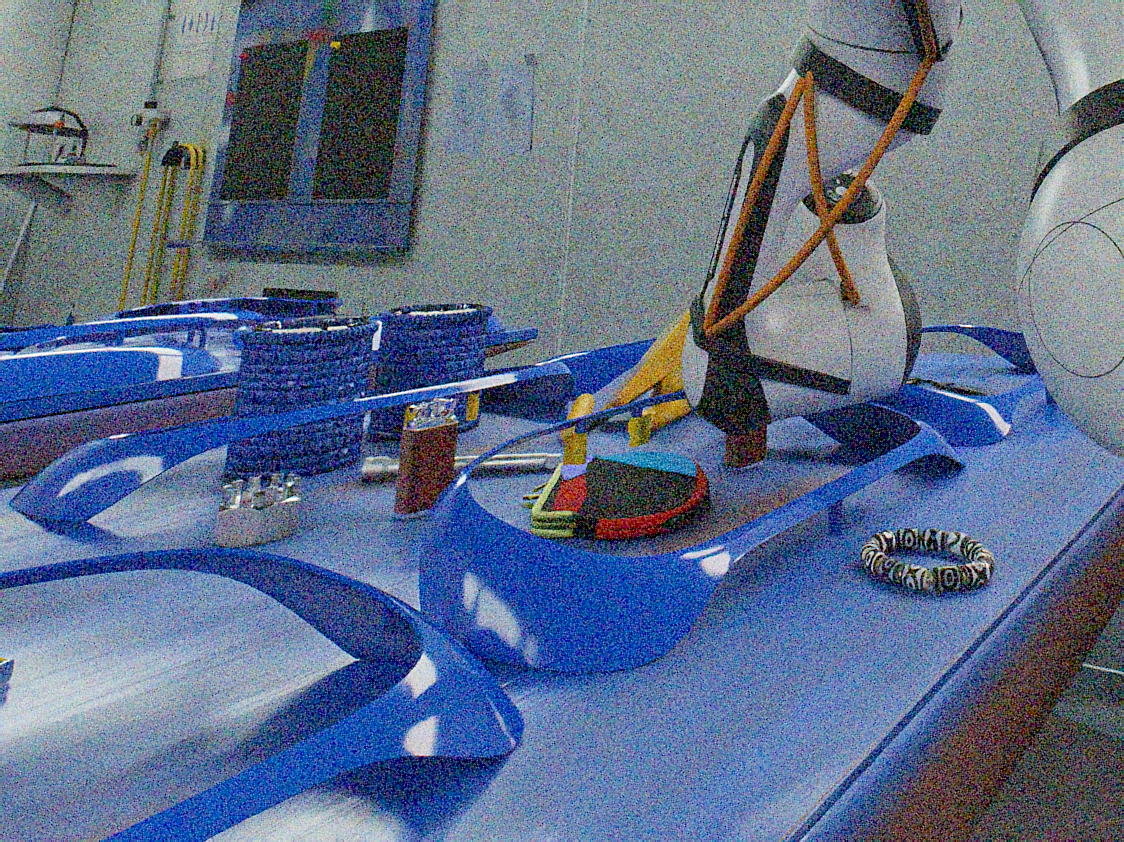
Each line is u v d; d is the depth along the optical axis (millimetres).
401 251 3084
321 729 396
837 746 382
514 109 2981
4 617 507
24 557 595
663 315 2574
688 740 387
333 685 433
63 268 3981
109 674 444
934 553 595
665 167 2671
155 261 3692
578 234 2765
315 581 449
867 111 635
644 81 2768
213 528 647
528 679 438
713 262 687
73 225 4014
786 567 573
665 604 474
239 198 3471
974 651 475
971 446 862
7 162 4116
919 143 2336
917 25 619
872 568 557
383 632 427
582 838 327
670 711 409
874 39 629
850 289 661
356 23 3371
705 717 404
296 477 651
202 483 755
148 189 3814
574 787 356
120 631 489
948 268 2238
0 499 715
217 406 1264
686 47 2724
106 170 3783
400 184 3100
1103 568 660
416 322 912
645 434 757
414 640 442
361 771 366
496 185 2952
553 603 467
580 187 2797
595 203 2759
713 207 2571
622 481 695
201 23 3876
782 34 2583
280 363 780
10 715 408
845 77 634
